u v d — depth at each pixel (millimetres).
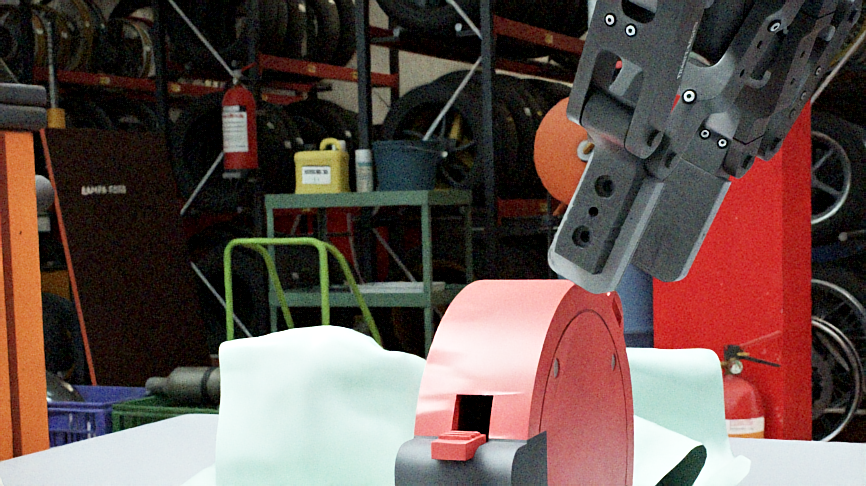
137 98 9432
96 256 5492
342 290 5422
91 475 810
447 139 5803
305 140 8249
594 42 363
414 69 10271
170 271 5903
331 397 590
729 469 626
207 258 7175
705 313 3533
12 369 947
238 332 7471
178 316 5897
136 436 946
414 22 5724
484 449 401
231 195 7086
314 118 8053
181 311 5922
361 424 590
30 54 7733
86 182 5517
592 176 392
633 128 364
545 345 421
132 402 4217
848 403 4733
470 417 451
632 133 365
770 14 376
